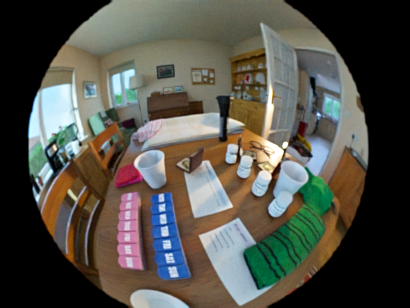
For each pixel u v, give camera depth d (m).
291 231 0.114
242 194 0.262
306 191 0.194
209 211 0.228
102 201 0.324
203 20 0.829
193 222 0.205
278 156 0.396
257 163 0.372
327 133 2.159
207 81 2.234
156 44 1.428
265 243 0.118
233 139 0.562
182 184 0.311
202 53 1.835
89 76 0.905
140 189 0.289
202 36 1.455
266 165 0.337
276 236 0.122
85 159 0.764
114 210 0.208
